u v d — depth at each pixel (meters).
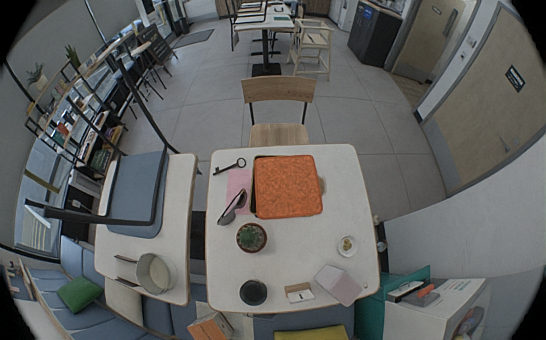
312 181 0.589
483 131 0.695
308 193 0.571
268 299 0.433
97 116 1.235
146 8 1.370
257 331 0.570
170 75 2.109
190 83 2.008
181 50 2.594
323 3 3.031
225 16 3.355
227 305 0.420
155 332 0.536
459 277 0.340
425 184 1.353
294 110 1.726
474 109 0.761
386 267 0.996
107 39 1.058
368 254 0.482
